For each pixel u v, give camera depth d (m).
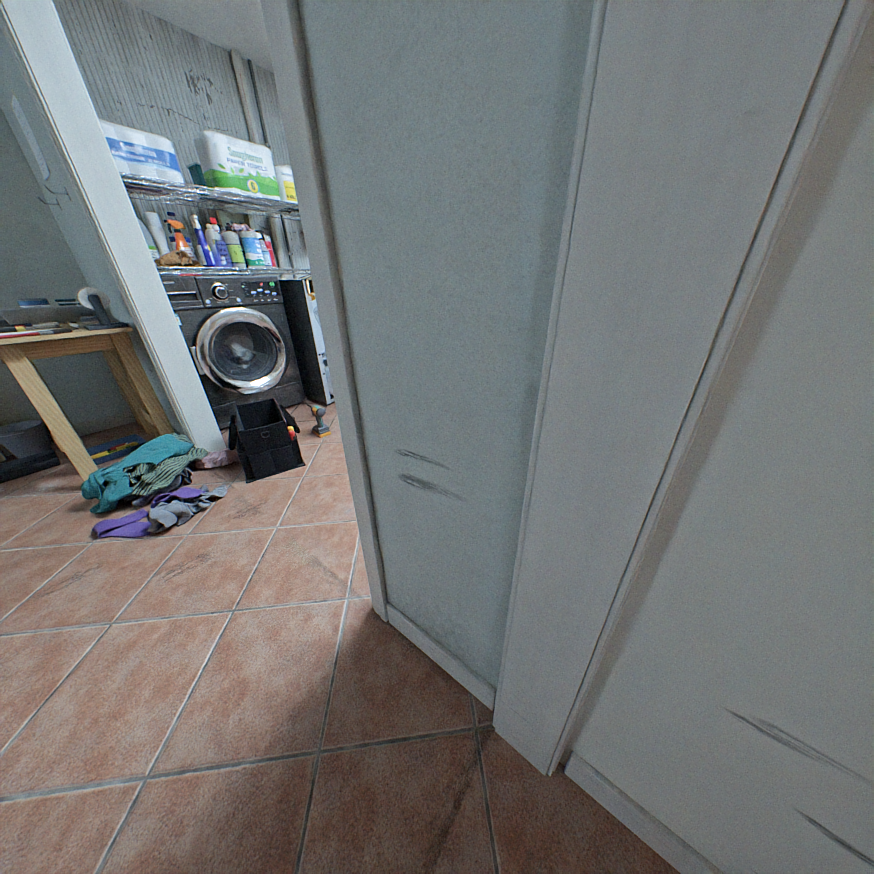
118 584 1.046
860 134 0.185
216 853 0.554
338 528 1.268
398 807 0.600
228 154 1.807
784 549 0.282
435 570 0.669
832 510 0.253
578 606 0.407
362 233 0.443
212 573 1.081
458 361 0.425
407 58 0.320
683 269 0.224
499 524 0.496
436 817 0.588
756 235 0.201
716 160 0.196
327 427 2.005
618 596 0.369
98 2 1.686
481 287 0.365
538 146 0.281
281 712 0.733
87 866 0.543
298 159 0.445
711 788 0.436
